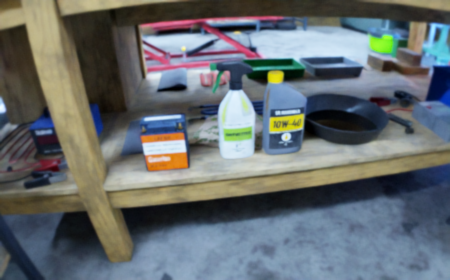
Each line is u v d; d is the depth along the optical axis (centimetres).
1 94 94.8
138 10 89.9
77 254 84.1
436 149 79.1
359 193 107.5
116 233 75.6
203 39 413.4
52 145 77.8
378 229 90.5
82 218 98.7
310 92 119.5
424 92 120.5
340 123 92.0
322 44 367.8
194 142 84.5
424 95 117.0
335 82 131.2
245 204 105.1
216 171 71.9
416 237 85.6
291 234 91.5
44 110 78.7
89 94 101.9
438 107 90.0
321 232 91.4
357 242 86.5
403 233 87.8
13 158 79.2
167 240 90.5
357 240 87.3
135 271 79.6
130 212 102.0
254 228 94.5
